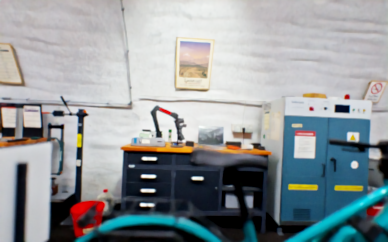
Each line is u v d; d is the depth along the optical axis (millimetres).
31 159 747
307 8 2123
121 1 2002
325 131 2075
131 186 1995
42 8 2088
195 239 694
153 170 2008
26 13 2101
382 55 2485
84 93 2552
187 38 2265
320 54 2448
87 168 2690
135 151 1995
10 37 2238
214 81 2566
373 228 708
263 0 2079
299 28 2269
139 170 1999
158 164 2019
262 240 1967
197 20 2187
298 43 2371
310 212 2069
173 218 707
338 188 2087
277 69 2526
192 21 2194
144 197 2004
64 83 2492
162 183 2015
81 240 664
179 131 2217
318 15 2175
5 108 2431
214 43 2345
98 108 2611
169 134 2545
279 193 2095
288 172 2052
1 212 636
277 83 2614
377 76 2617
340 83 2648
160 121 2706
